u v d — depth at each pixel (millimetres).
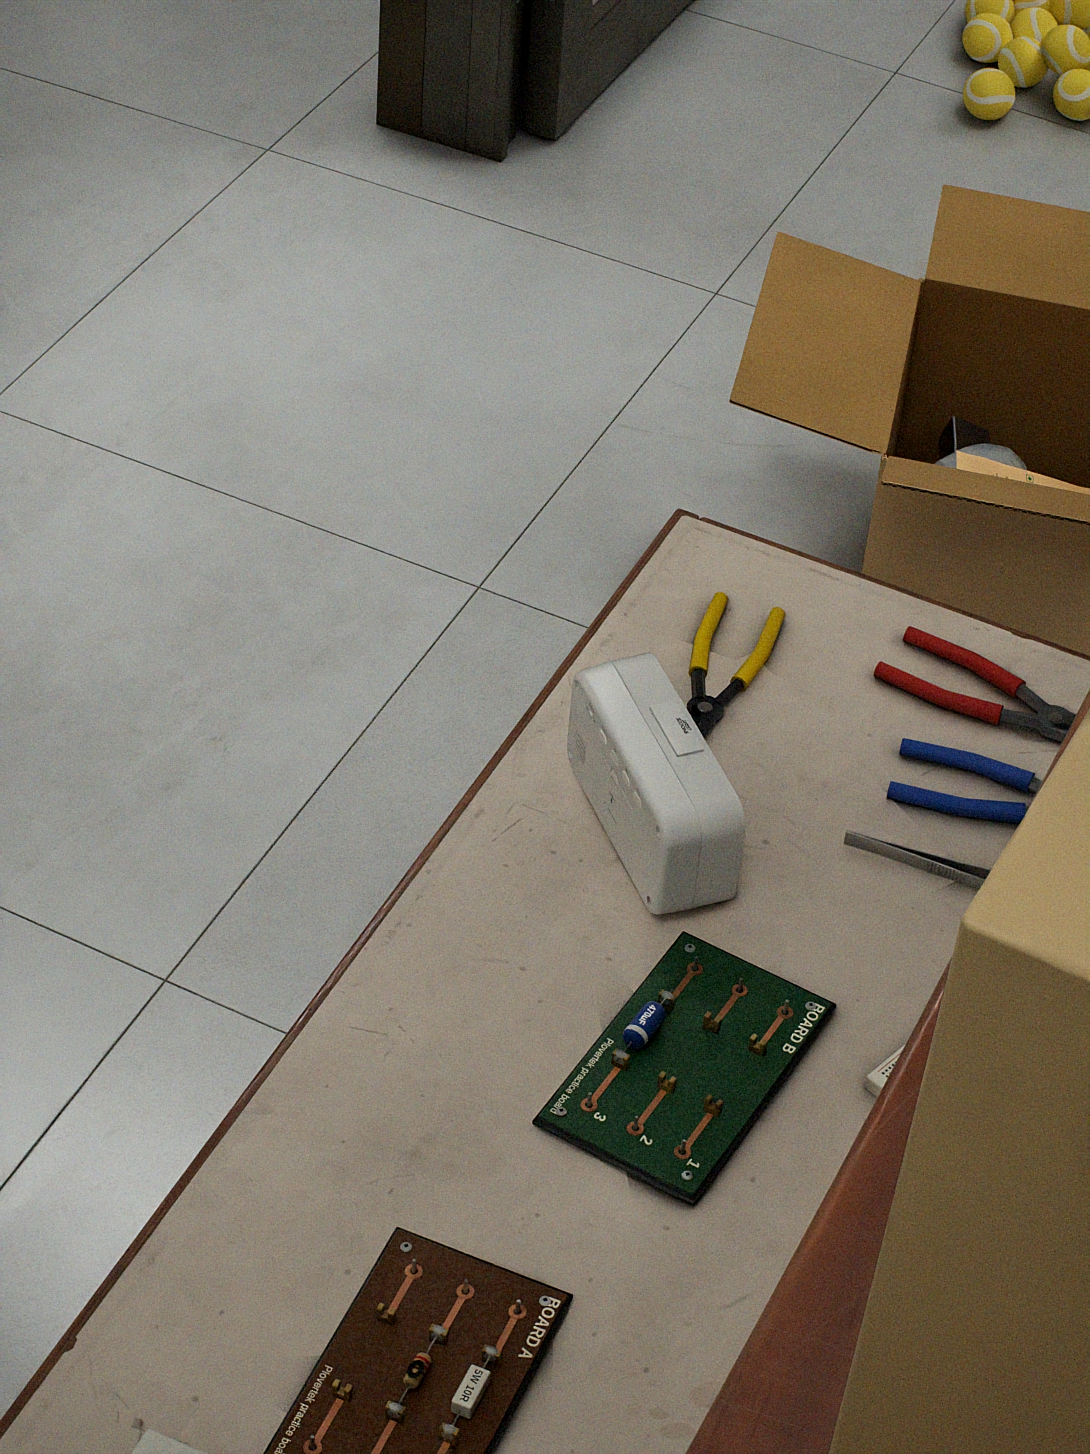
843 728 1584
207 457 2978
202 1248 1298
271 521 2907
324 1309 1278
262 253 3262
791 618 1650
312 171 3396
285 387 3075
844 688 1608
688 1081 1381
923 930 1475
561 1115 1360
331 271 3243
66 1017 2408
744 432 3068
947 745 1579
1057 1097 318
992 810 1530
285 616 2802
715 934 1464
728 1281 1304
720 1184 1346
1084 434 2856
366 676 2746
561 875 1488
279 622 2795
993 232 2824
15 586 2810
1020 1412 356
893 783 1541
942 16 3789
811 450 3052
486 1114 1368
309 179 3383
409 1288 1281
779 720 1586
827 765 1561
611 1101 1369
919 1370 361
